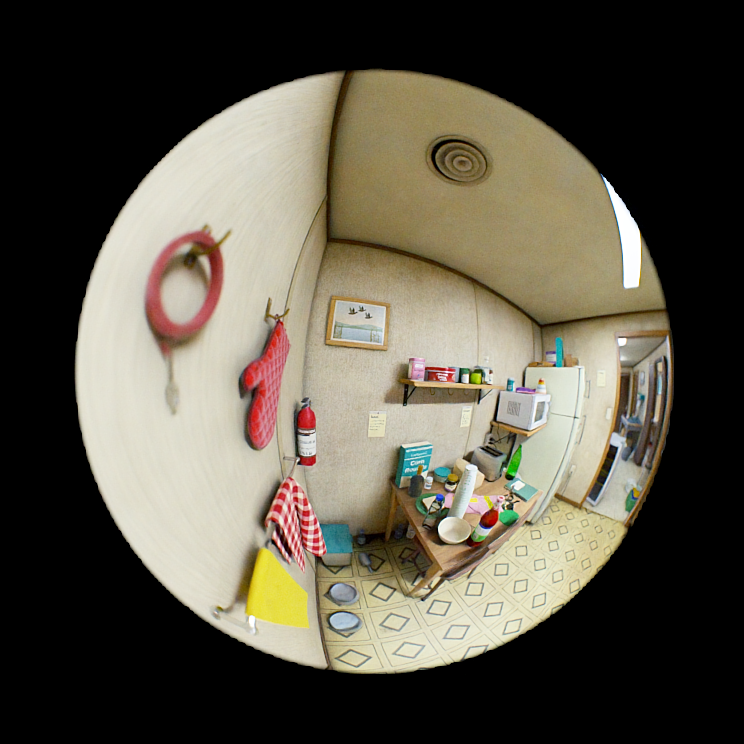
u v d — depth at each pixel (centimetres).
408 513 59.4
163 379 6.1
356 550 74.5
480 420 108.7
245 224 12.6
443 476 83.8
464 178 25.0
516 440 116.3
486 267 84.9
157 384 5.1
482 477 71.3
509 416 95.8
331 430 83.9
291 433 59.2
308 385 81.0
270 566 8.5
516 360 120.7
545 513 53.8
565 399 68.8
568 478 59.2
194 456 9.3
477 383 85.1
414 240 78.2
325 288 81.6
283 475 42.6
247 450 24.1
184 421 8.9
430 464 98.9
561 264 38.7
